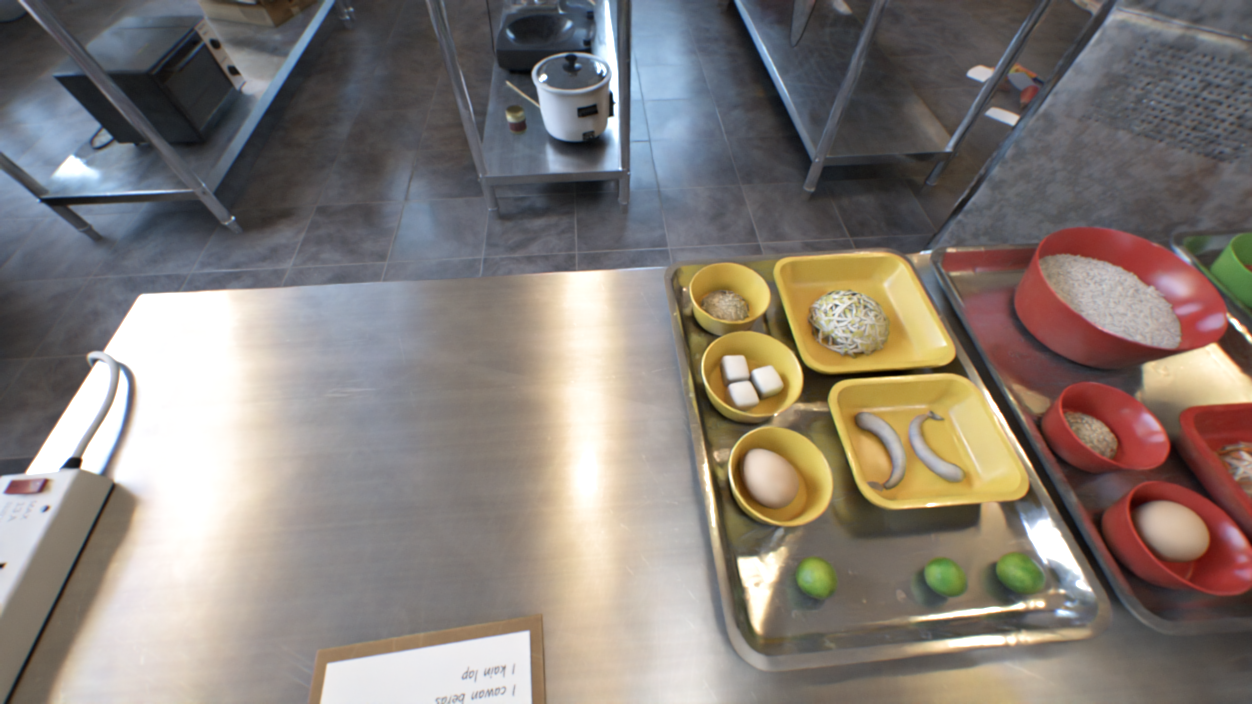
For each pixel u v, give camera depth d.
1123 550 0.369
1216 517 0.368
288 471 0.423
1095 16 1.251
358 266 1.666
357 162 1.998
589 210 1.830
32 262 1.675
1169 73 0.766
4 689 0.330
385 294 0.538
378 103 2.253
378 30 2.676
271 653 0.347
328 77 2.387
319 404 0.461
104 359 0.475
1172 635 0.354
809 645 0.339
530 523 0.399
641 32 2.664
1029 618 0.354
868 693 0.334
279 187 1.906
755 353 0.474
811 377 0.476
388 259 1.684
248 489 0.414
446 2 2.884
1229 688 0.336
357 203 1.852
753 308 0.516
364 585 0.372
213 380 0.475
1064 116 0.879
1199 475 0.409
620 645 0.350
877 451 0.427
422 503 0.408
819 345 0.491
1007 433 0.417
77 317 1.539
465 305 0.529
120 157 1.682
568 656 0.346
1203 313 0.456
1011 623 0.348
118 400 0.463
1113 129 0.849
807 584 0.351
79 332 1.506
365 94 2.298
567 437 0.442
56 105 2.242
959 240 1.144
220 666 0.343
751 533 0.393
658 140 2.087
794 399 0.419
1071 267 0.511
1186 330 0.462
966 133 1.652
